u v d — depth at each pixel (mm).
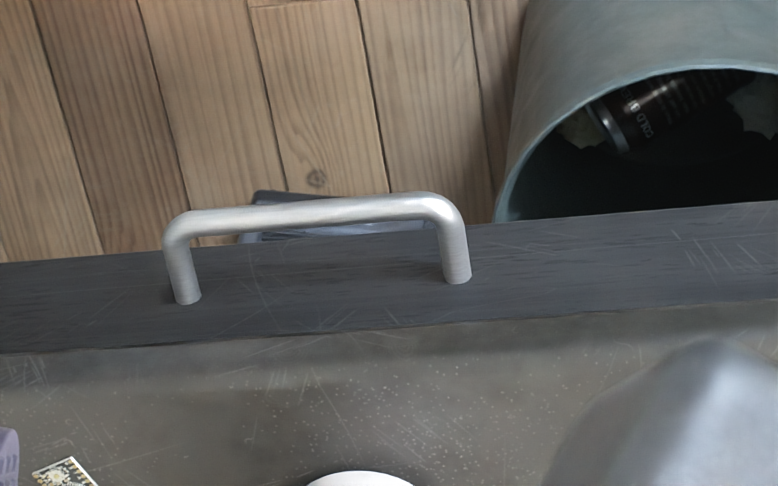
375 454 610
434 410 597
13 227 1480
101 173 1442
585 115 1322
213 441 612
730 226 641
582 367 582
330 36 1355
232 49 1367
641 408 103
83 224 1473
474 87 1371
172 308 650
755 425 100
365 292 640
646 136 1275
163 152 1426
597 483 102
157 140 1420
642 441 100
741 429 99
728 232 638
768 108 1312
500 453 606
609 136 1315
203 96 1393
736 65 1024
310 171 1426
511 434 600
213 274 664
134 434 613
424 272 645
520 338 587
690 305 591
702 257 628
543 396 590
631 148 1286
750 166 1360
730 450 99
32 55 1383
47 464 624
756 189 1335
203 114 1403
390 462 612
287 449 611
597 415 114
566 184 1321
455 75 1367
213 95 1392
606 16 1134
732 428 99
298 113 1396
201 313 644
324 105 1390
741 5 1108
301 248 670
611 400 113
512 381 587
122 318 649
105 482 627
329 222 625
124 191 1451
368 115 1393
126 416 608
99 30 1366
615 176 1371
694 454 99
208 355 604
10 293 674
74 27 1366
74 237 1481
